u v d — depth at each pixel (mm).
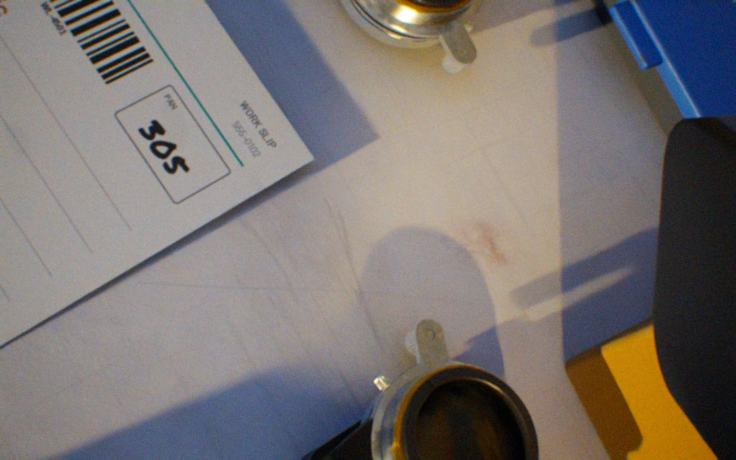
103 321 259
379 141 303
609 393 285
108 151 272
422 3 295
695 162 75
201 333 267
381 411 260
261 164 284
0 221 257
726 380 73
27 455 243
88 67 277
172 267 270
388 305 287
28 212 260
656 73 334
